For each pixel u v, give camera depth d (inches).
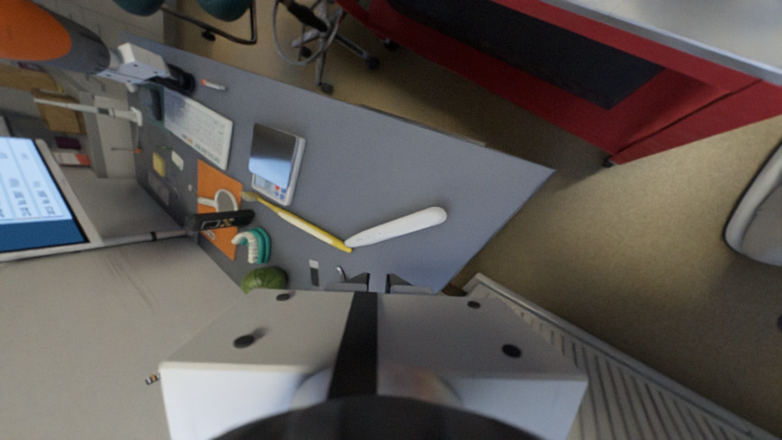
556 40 20.67
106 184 40.33
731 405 28.81
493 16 22.68
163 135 31.30
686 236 27.61
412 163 12.72
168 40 81.28
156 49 26.48
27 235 16.16
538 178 9.79
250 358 2.91
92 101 34.84
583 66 20.13
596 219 31.70
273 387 2.83
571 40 20.16
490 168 10.69
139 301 23.97
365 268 16.50
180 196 33.11
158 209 38.55
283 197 18.88
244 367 2.79
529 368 2.99
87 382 17.37
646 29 7.21
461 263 12.52
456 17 24.36
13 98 50.81
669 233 28.31
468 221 11.79
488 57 26.93
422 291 5.33
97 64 17.45
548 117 25.61
